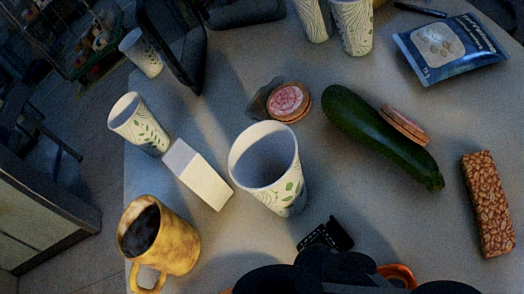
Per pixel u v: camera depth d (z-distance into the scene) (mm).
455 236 255
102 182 1806
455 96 335
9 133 1282
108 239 1505
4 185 1112
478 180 258
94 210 1602
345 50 460
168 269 346
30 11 2136
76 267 1499
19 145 2865
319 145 395
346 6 371
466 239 247
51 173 2237
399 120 293
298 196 322
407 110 360
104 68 2871
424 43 365
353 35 413
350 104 346
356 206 327
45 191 1279
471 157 274
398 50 420
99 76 2819
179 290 365
